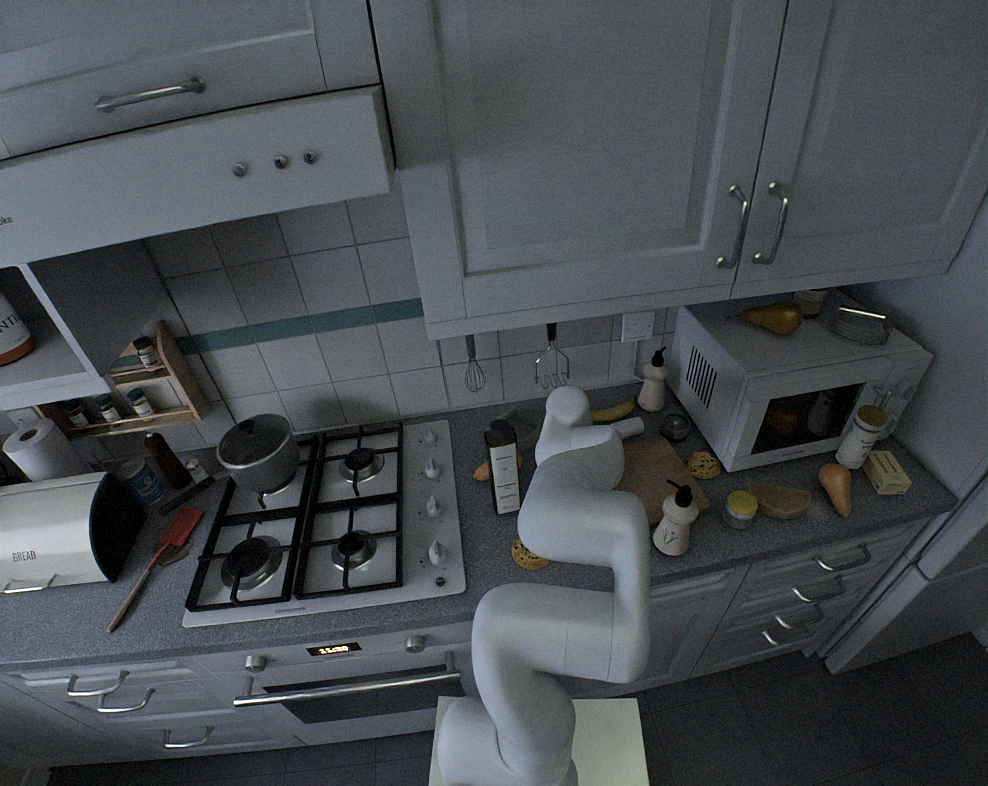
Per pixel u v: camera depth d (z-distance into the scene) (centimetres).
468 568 93.7
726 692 145.3
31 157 49.7
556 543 49.1
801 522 94.1
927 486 97.1
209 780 134.1
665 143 67.1
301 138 49.8
